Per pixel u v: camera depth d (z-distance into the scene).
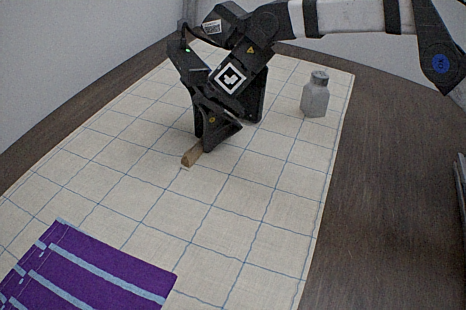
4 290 0.355
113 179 0.553
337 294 0.417
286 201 0.546
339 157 0.647
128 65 0.896
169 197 0.534
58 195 0.512
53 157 0.582
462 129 0.797
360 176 0.608
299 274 0.440
